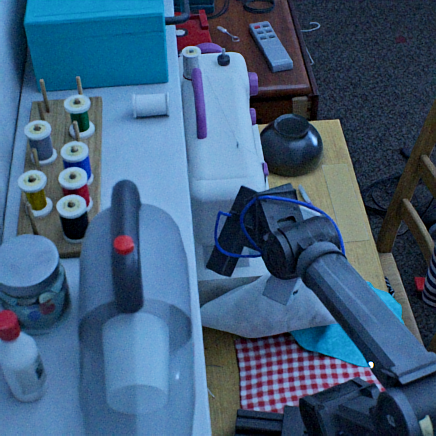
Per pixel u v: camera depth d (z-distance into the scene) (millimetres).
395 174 2642
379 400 777
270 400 1230
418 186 2603
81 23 979
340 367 1267
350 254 1427
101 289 704
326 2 3344
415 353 783
